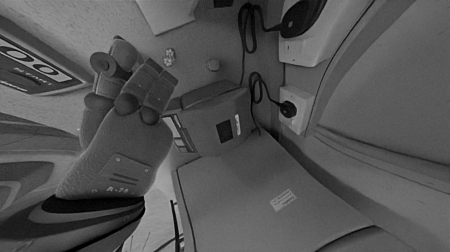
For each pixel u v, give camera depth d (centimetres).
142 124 8.0
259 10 21.0
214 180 38.3
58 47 20.2
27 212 7.3
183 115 25.0
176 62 27.7
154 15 20.2
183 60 28.0
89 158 7.1
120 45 7.5
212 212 30.3
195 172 42.3
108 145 7.1
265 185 32.3
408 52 17.5
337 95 23.1
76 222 6.7
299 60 19.6
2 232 6.6
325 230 22.2
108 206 7.5
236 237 24.2
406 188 23.6
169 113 26.7
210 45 28.1
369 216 31.1
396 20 17.5
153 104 8.6
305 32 16.9
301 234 22.2
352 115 22.6
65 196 7.6
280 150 39.3
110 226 7.3
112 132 7.0
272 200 28.3
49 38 19.8
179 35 24.2
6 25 18.1
